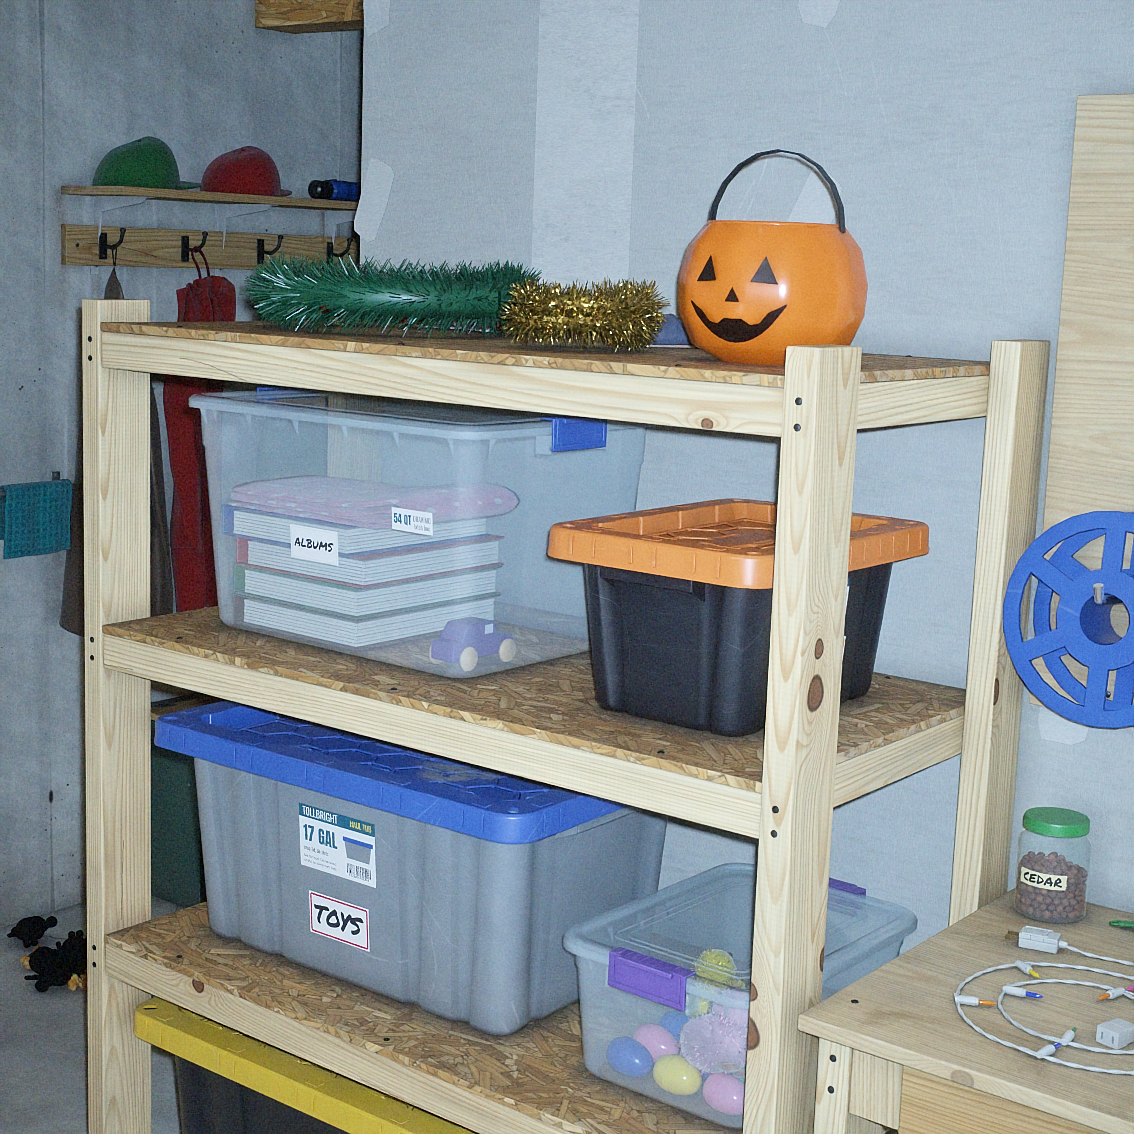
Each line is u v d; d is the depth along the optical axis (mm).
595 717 2106
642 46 2527
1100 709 2069
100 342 2456
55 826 4248
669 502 2582
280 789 2457
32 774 4177
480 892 2261
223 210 4381
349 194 4492
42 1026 3645
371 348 2141
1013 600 2133
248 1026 2418
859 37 2319
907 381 2003
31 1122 3246
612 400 1933
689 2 2472
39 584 4124
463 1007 2326
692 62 2479
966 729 2231
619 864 2425
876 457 2369
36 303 4021
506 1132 2145
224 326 2454
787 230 1930
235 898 2568
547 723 2071
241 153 4261
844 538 1857
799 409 1787
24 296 3994
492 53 2694
